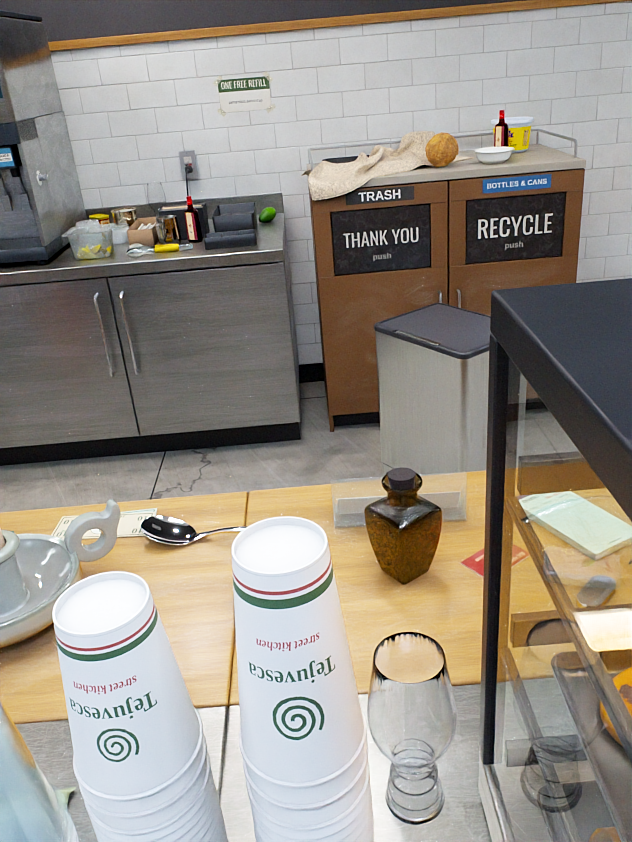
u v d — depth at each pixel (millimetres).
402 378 2531
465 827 680
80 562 1097
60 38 3047
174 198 3345
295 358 3131
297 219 3408
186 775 500
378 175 2783
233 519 1168
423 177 2768
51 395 2967
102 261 2762
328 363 3083
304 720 461
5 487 3032
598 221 3465
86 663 443
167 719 477
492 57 3140
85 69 3101
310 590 432
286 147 3270
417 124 3247
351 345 3051
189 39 3066
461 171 2764
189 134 3229
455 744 761
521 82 3188
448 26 3082
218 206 3105
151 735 470
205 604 989
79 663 444
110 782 475
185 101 3170
